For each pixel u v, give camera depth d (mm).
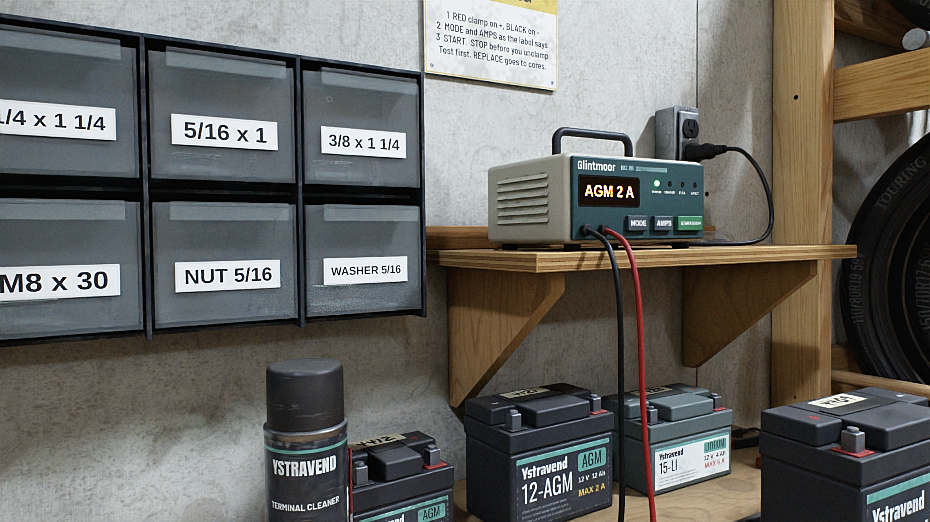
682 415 769
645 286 979
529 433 653
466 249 783
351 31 726
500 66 825
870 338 1124
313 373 470
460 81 802
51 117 490
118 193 561
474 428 695
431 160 783
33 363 578
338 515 483
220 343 660
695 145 929
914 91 968
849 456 488
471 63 802
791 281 859
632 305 966
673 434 761
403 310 697
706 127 1044
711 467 797
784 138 1111
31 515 579
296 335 701
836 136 1241
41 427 582
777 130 1122
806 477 516
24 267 484
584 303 916
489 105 825
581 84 904
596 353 930
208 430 656
